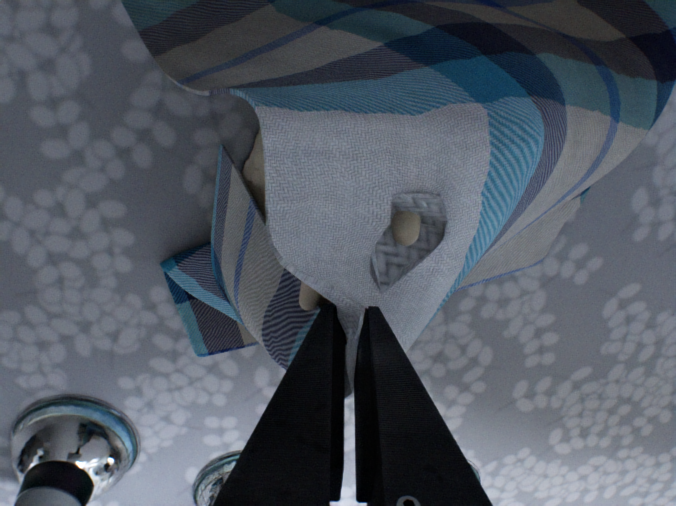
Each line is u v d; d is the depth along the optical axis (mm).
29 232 210
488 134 93
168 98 194
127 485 274
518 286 247
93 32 181
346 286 94
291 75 113
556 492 315
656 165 227
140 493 277
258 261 132
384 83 100
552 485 311
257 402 259
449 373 265
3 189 201
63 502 216
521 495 312
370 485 70
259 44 145
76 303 226
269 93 89
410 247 97
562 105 114
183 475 275
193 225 216
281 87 97
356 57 115
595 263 246
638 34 163
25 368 237
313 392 74
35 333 230
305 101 89
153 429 260
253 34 154
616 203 233
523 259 238
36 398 244
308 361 80
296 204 84
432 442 67
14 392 242
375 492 68
